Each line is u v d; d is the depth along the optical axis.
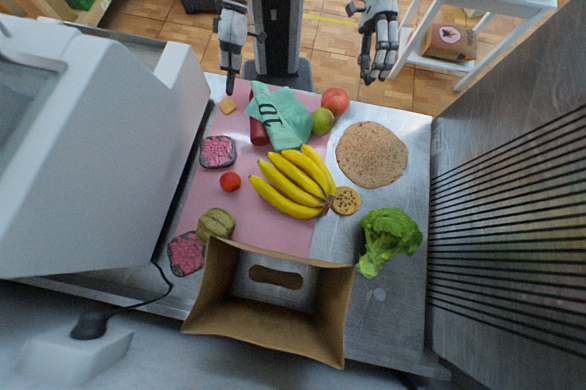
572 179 0.311
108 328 0.339
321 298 0.449
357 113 0.678
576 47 0.340
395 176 0.621
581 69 0.327
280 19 1.126
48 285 0.450
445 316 0.482
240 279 0.542
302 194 0.564
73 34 0.317
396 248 0.478
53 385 0.258
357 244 0.572
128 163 0.397
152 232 0.512
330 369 0.445
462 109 0.566
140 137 0.413
